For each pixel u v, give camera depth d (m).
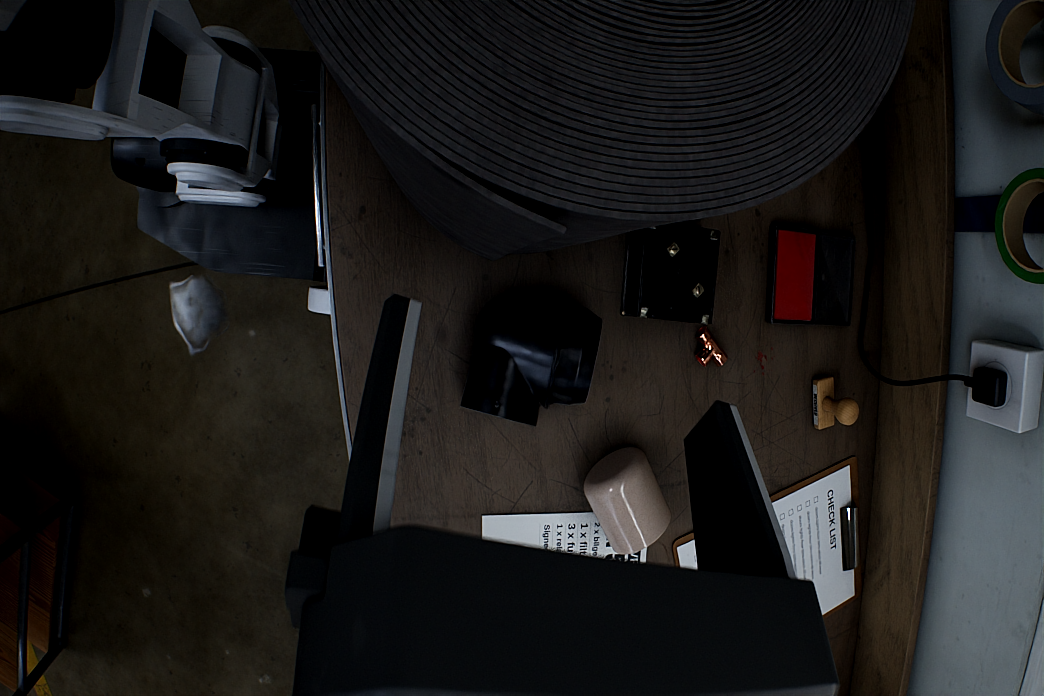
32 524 0.766
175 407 1.079
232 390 1.143
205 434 1.128
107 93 0.348
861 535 0.840
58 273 0.856
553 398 0.528
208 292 1.071
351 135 0.457
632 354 0.626
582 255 0.579
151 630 1.119
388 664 0.064
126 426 1.020
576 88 0.178
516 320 0.490
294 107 0.952
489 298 0.549
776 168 0.215
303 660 0.067
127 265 0.955
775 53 0.204
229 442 1.161
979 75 0.567
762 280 0.675
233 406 1.151
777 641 0.105
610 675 0.081
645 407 0.645
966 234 0.635
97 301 0.929
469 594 0.076
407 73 0.153
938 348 0.672
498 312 0.492
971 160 0.607
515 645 0.075
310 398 1.237
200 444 1.125
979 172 0.599
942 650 0.739
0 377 0.800
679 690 0.087
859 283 0.739
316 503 1.289
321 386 1.244
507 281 0.553
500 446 0.585
